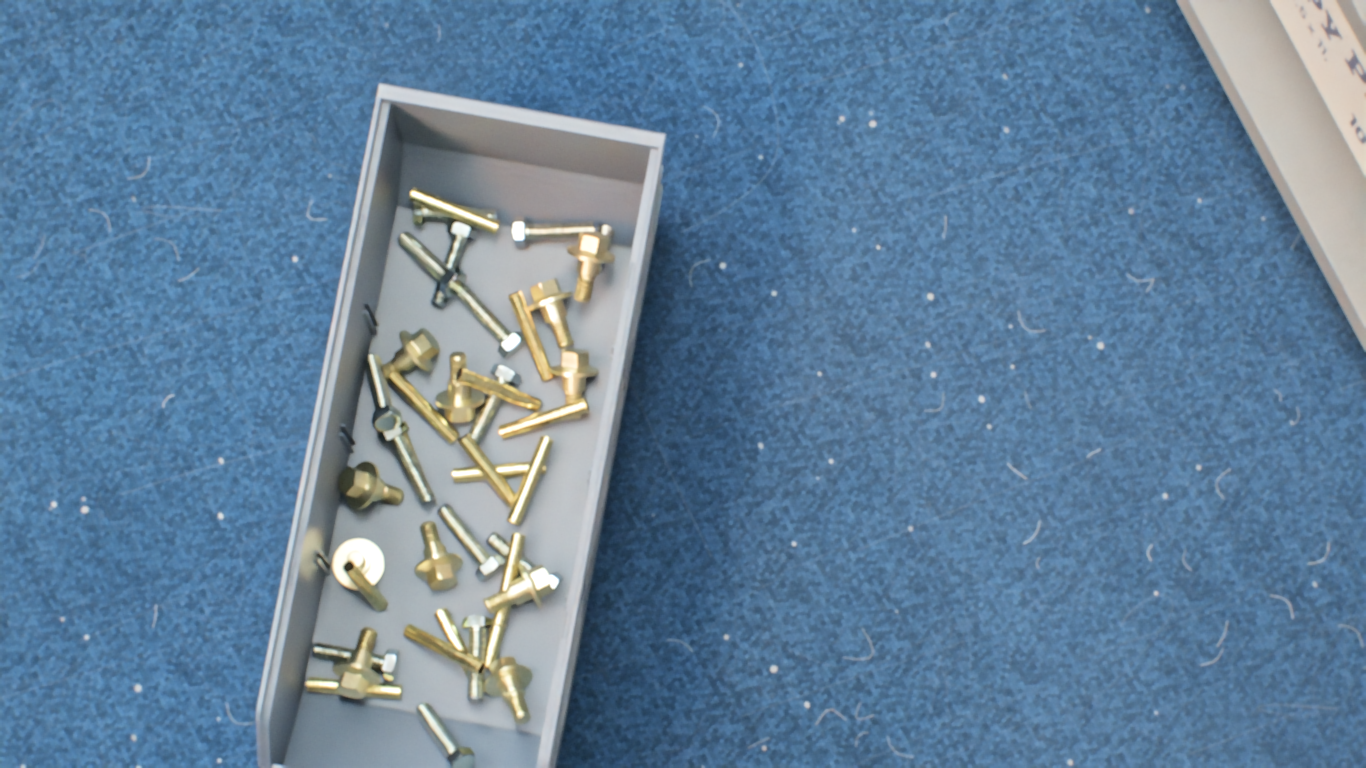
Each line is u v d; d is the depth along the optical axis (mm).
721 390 2677
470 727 2629
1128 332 2686
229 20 2715
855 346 2683
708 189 2699
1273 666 2650
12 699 2638
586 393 2665
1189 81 2715
